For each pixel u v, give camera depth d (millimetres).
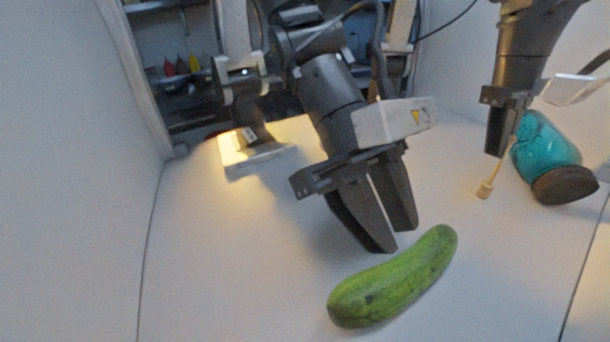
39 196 103
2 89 106
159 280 193
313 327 160
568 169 205
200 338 149
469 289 170
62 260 105
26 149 105
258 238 241
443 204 270
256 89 358
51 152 119
